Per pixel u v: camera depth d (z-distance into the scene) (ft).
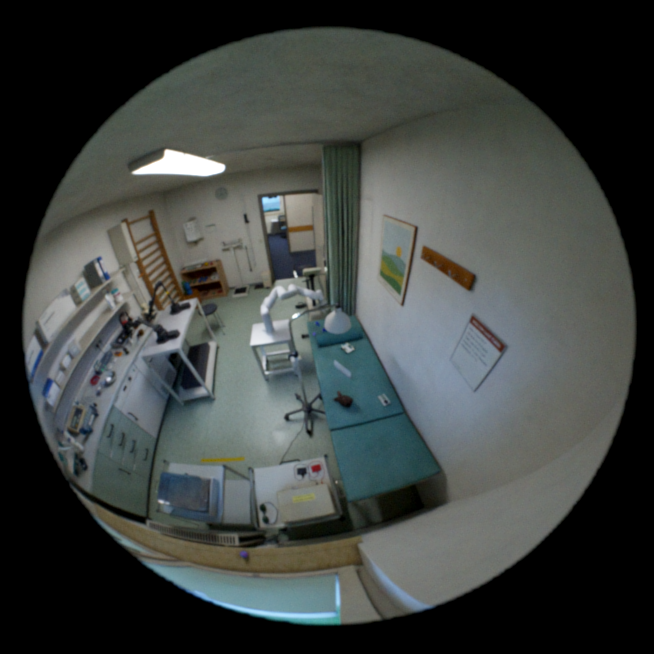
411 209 3.551
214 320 11.852
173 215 10.661
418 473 3.372
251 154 5.516
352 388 5.615
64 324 2.905
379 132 3.595
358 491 3.209
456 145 1.956
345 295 8.115
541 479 0.973
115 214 5.639
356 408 5.107
